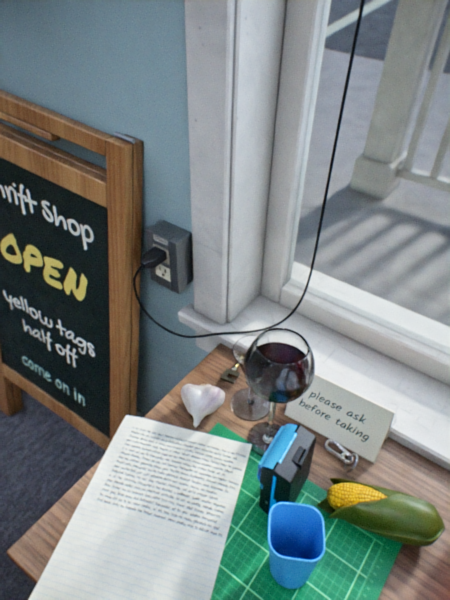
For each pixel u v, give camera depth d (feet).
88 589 2.259
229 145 2.507
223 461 2.663
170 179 2.913
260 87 2.484
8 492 4.614
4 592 4.066
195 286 3.223
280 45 2.477
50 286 3.795
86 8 2.638
